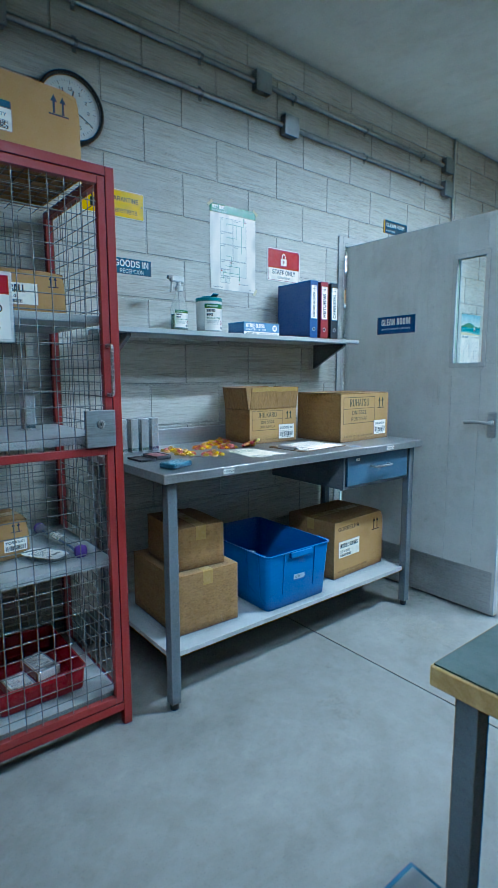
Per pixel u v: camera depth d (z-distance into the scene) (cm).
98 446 170.2
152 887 129.5
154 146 241.7
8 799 156.5
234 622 221.2
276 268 294.3
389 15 253.8
